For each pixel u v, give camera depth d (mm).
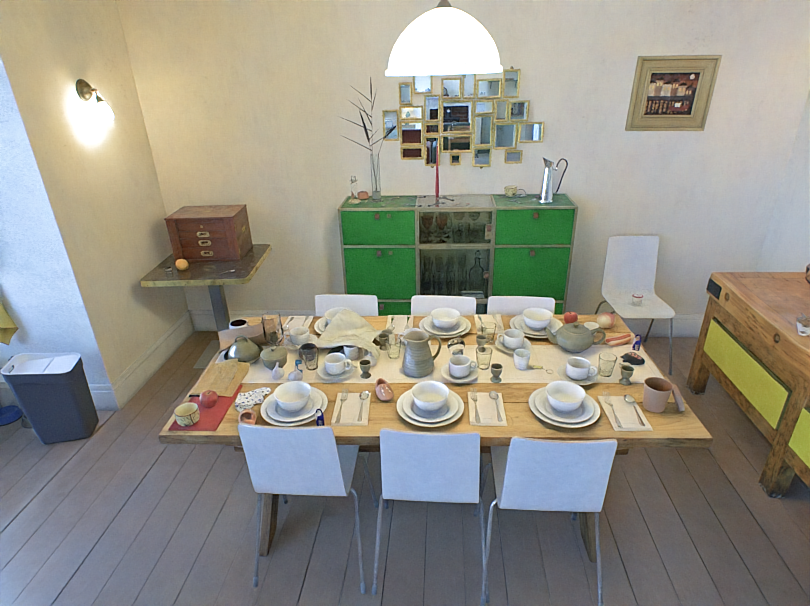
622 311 3294
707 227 3518
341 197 3642
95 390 3205
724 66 3086
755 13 2955
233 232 3422
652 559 2175
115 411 3257
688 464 2672
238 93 3390
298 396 1979
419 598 2050
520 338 2256
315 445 1783
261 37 3230
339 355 2187
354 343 2244
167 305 3842
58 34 2736
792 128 3203
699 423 1809
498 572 2143
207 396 1946
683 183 3403
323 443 1778
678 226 3531
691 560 2165
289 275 3949
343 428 1846
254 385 2115
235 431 1850
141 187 3498
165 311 3815
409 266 3421
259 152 3550
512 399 1972
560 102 3249
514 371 2147
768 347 2462
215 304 3630
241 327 2420
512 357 2249
